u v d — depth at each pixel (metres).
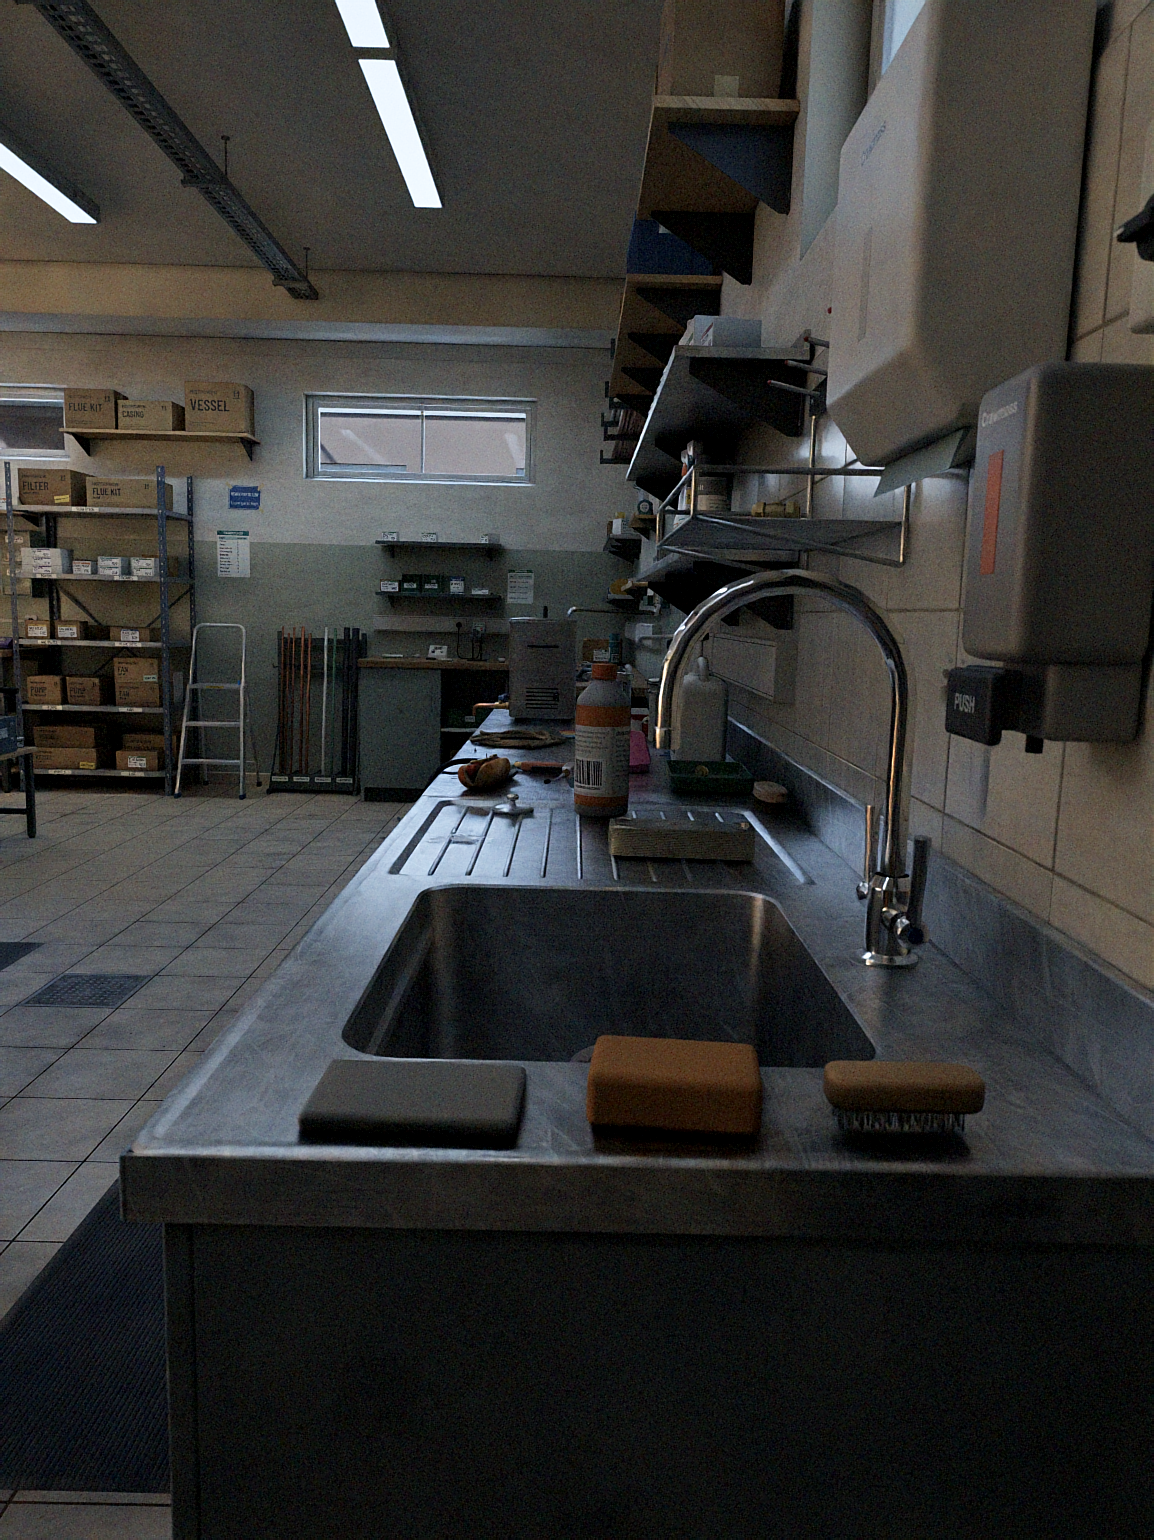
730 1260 0.631
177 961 3.662
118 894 4.483
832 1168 0.620
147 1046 2.953
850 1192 0.620
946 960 1.007
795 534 1.425
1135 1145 0.656
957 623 1.060
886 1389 0.643
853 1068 0.674
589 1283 0.632
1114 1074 0.704
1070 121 0.797
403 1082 0.688
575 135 3.831
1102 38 0.804
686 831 1.416
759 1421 0.646
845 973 0.962
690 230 2.434
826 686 1.600
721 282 2.945
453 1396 0.642
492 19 3.096
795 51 1.996
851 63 1.861
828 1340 0.638
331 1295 0.633
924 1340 0.639
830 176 1.887
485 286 5.426
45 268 5.404
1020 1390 0.644
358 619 7.186
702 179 2.249
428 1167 0.617
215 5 3.062
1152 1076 0.659
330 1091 0.672
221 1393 0.641
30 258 5.374
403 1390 0.642
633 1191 0.620
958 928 0.991
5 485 6.526
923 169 0.804
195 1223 0.626
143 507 6.621
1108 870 0.751
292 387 6.969
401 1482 0.651
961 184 0.803
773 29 1.948
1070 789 0.812
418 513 7.088
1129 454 0.674
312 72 3.431
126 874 4.816
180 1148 0.619
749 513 1.716
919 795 1.161
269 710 7.271
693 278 2.943
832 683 1.561
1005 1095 0.721
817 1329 0.637
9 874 4.763
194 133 3.898
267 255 4.759
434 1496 0.652
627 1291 0.633
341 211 4.625
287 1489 0.651
